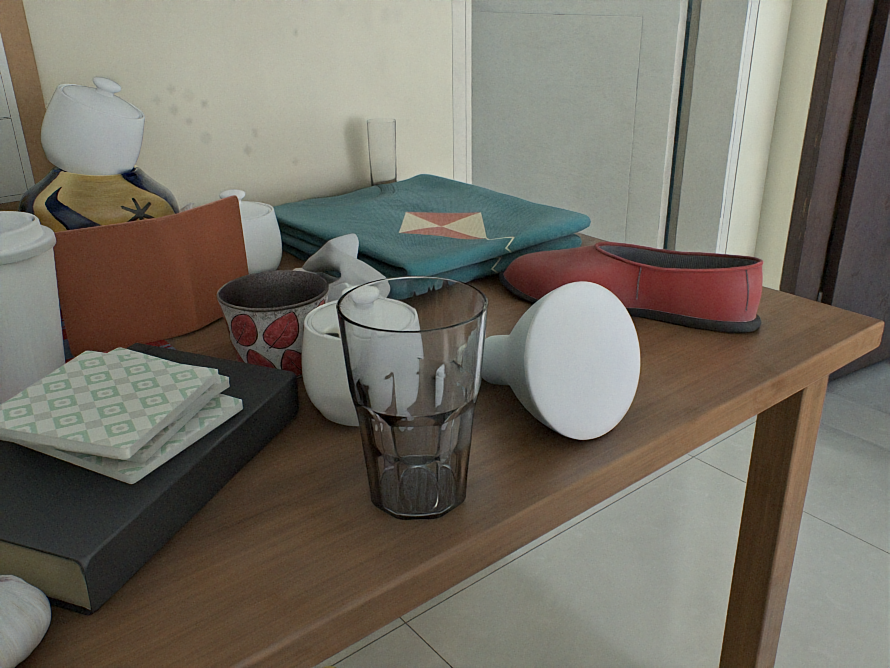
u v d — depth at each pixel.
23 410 0.481
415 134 1.308
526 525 0.505
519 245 0.881
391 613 0.450
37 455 0.499
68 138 0.801
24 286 0.602
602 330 0.567
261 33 1.100
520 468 0.544
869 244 2.116
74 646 0.407
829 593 1.498
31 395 0.497
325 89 1.184
